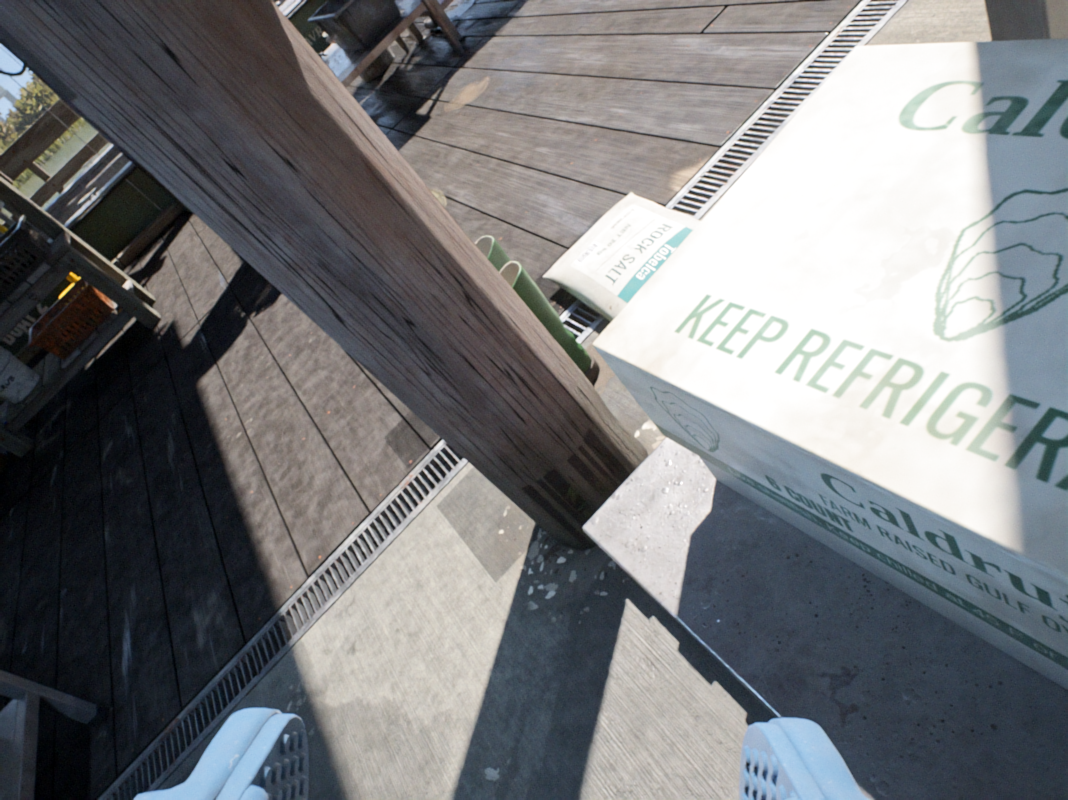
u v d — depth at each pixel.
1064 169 0.253
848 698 0.309
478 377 1.203
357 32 3.866
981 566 0.217
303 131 0.940
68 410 4.232
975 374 0.227
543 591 1.539
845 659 0.319
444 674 1.555
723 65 2.405
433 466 2.033
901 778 0.282
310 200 0.970
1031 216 0.249
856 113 0.332
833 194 0.309
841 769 0.107
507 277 1.693
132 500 2.984
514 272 1.686
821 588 0.342
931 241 0.266
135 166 5.527
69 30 0.805
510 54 3.615
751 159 2.022
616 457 1.446
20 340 5.668
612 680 1.331
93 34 0.814
